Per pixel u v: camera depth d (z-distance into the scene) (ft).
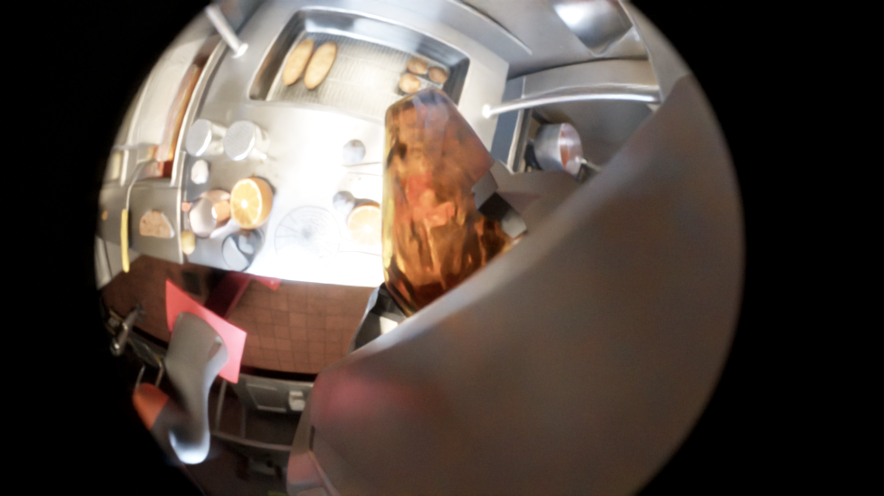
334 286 4.635
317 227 1.370
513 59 1.288
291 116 1.006
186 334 0.870
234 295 1.970
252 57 0.627
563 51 0.880
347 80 1.267
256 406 3.892
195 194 0.834
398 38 1.130
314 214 1.329
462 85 1.378
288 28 0.658
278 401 4.157
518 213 0.189
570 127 1.506
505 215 0.193
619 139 1.279
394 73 1.334
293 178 1.180
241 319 3.820
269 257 1.280
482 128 1.576
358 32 1.026
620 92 0.464
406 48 1.272
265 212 0.987
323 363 5.269
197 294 3.029
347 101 1.352
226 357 1.283
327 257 1.436
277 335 4.394
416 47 1.247
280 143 1.049
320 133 1.142
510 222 0.198
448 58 1.350
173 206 0.732
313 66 0.997
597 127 1.372
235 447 1.677
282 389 4.081
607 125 1.219
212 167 0.850
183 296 0.979
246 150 0.758
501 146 1.874
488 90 1.450
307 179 1.224
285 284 4.114
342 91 1.297
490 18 0.854
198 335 0.988
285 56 0.911
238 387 3.457
